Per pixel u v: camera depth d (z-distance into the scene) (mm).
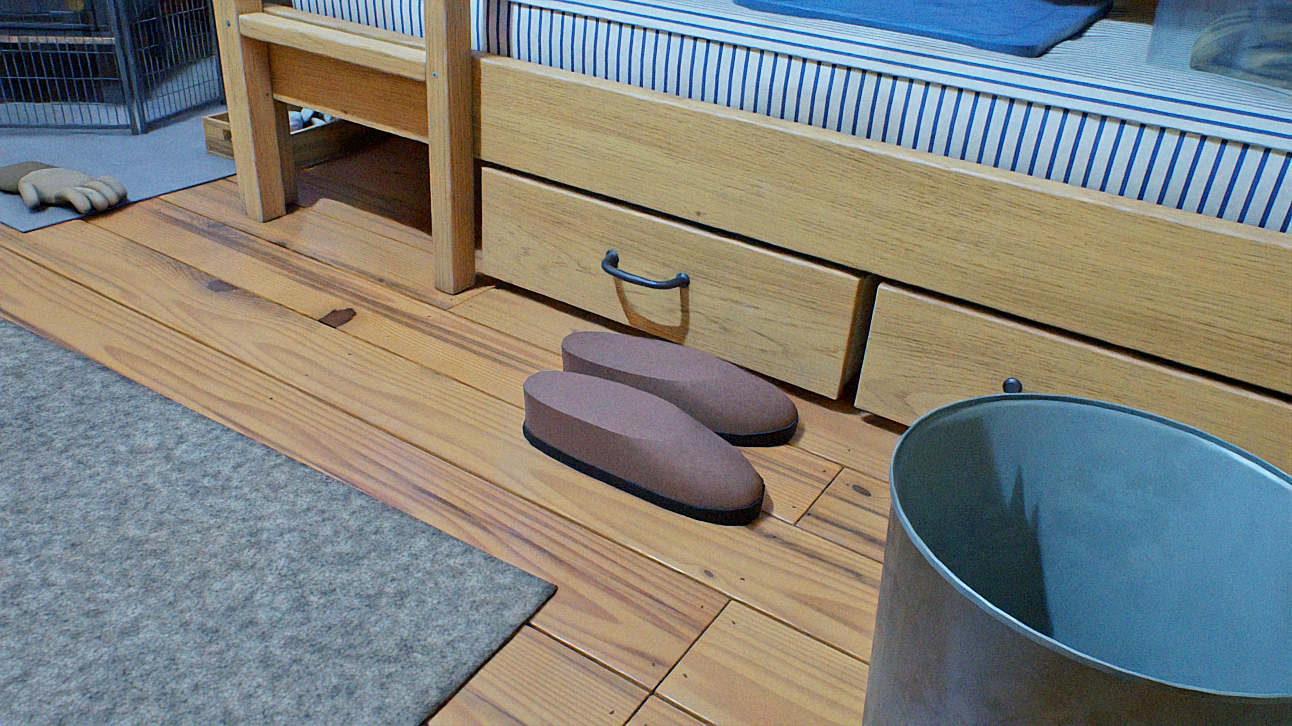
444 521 991
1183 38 1293
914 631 563
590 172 1281
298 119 1982
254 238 1574
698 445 1028
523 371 1263
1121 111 962
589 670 833
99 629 828
